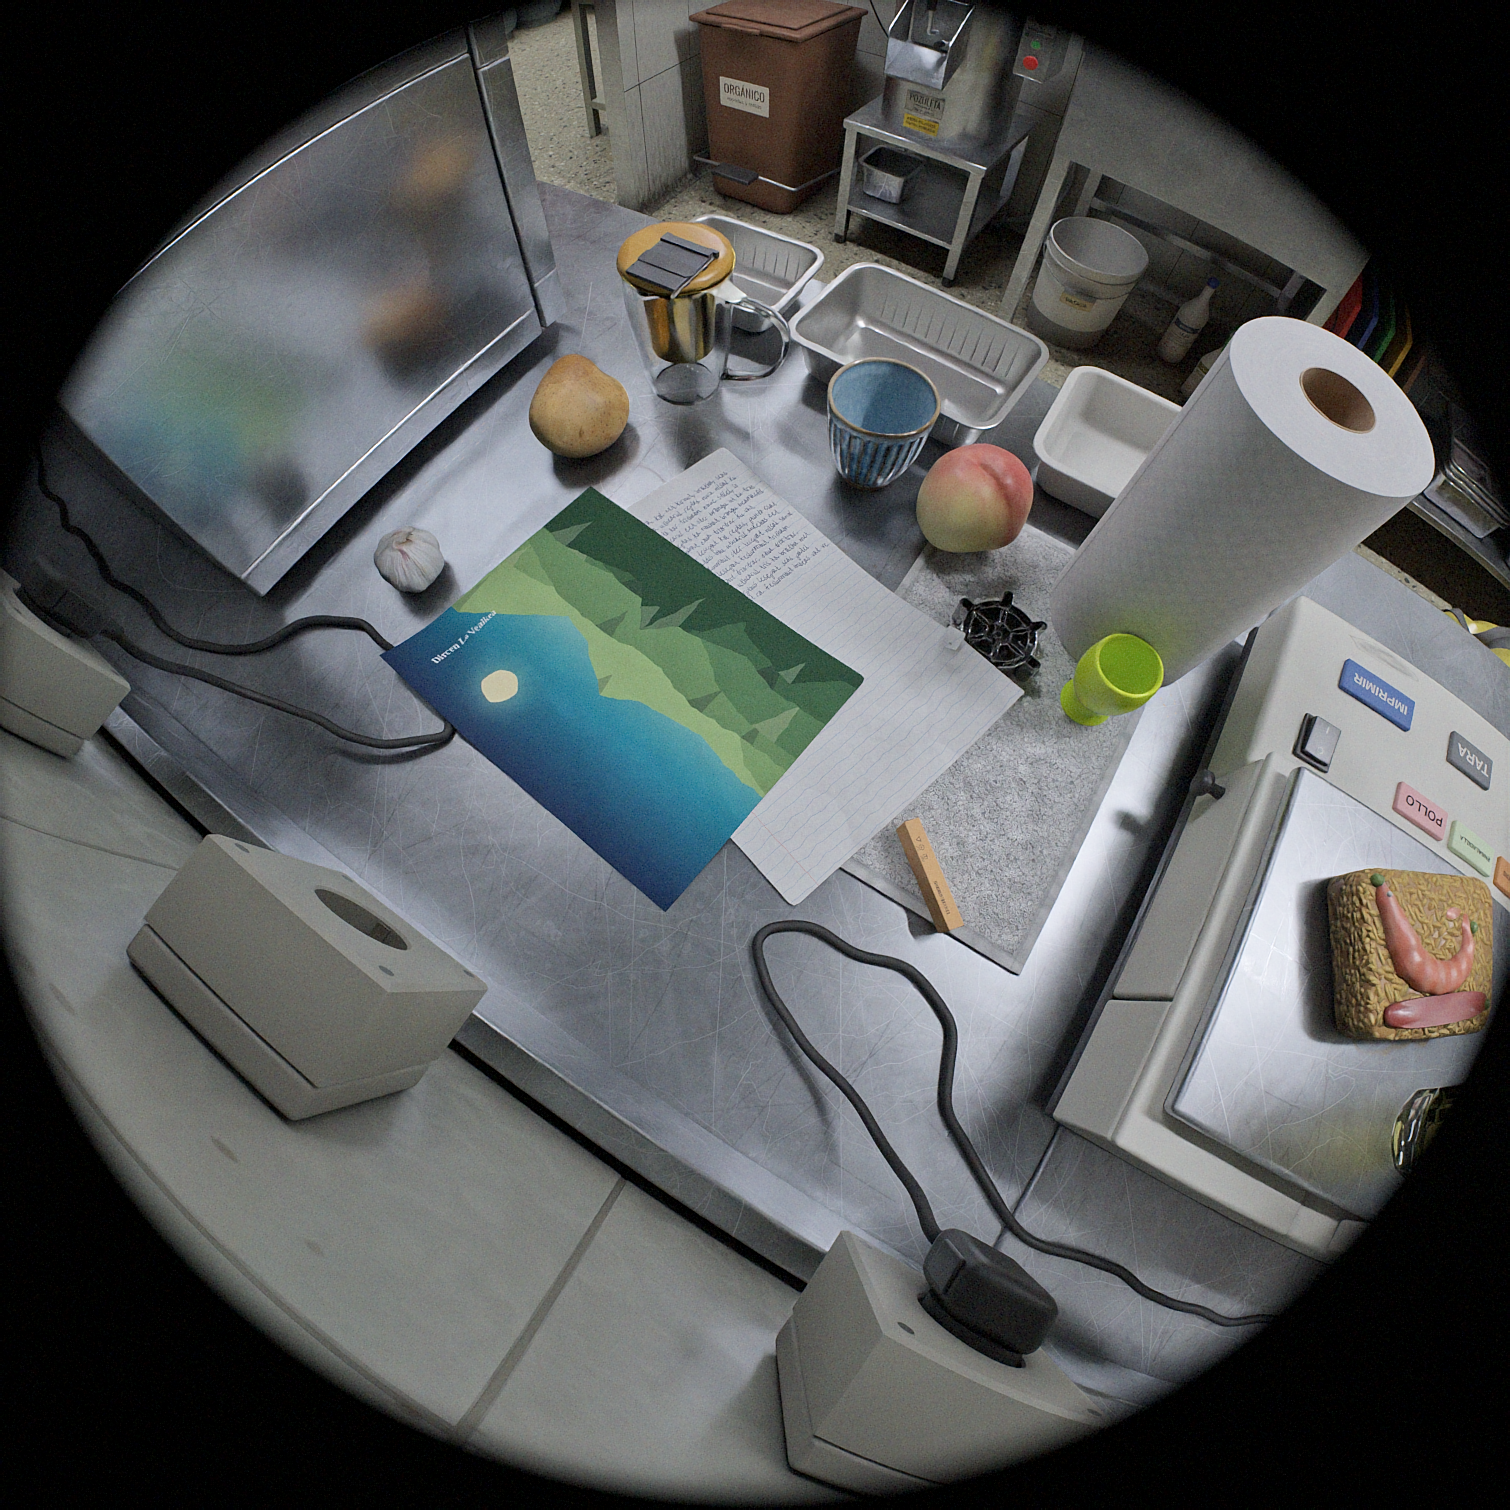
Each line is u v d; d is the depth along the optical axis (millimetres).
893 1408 153
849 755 466
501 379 588
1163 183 1231
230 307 348
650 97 1762
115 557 518
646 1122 327
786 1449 160
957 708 470
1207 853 383
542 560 519
